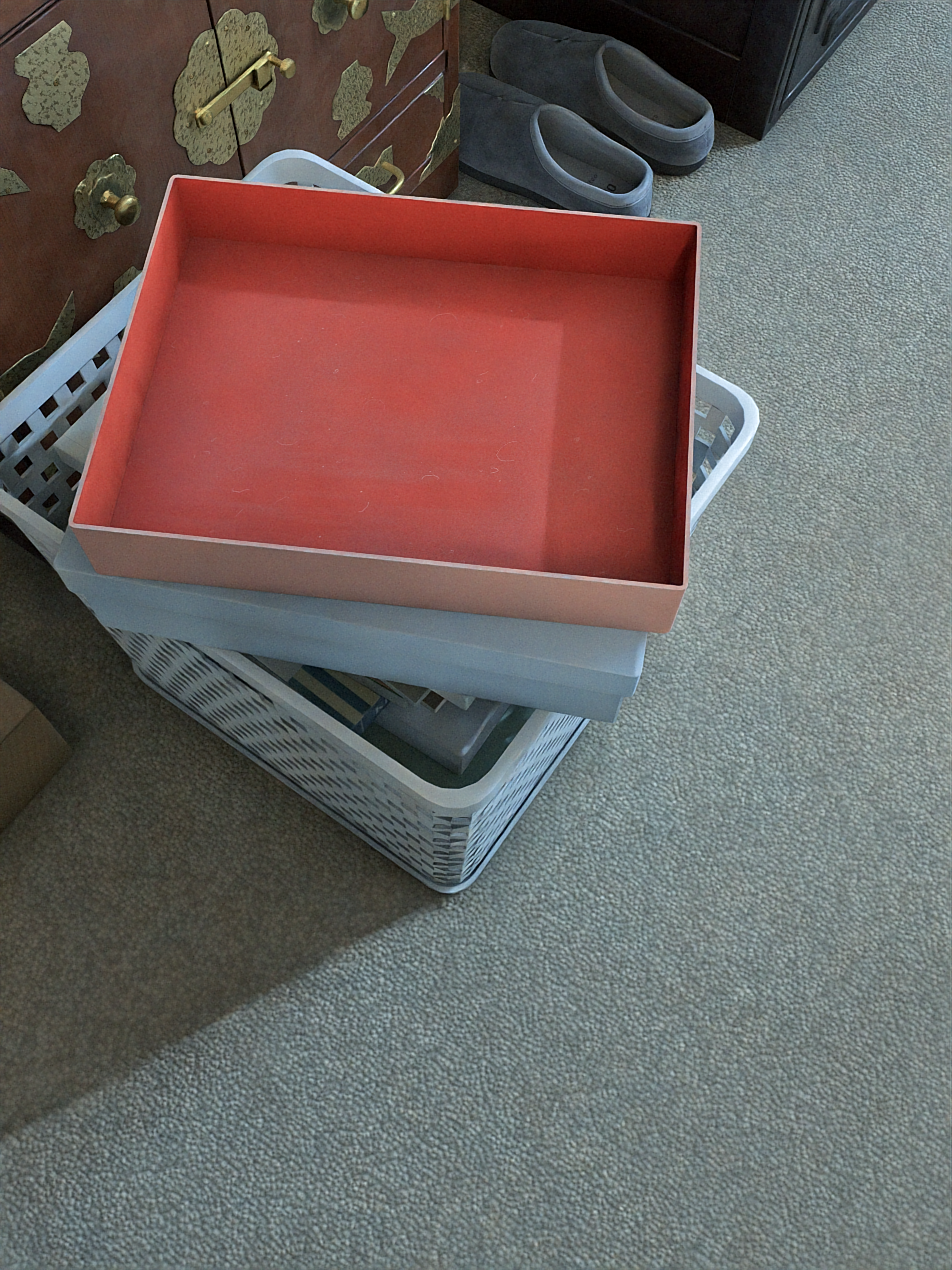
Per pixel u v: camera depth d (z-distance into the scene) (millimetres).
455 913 930
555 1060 884
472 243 678
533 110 1198
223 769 980
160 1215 838
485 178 1256
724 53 1237
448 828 729
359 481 627
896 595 1055
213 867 944
